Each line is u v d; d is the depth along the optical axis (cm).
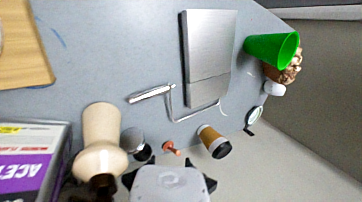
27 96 16.0
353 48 35.7
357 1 33.0
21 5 10.5
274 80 38.2
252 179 34.5
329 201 29.3
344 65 38.3
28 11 11.4
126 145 24.3
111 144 14.9
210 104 36.3
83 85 19.3
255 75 39.7
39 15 12.6
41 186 11.2
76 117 21.3
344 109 39.5
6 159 11.5
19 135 14.5
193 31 20.6
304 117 51.8
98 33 16.7
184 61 25.7
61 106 19.1
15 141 13.6
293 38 23.2
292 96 55.9
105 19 16.2
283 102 60.0
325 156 45.1
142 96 22.6
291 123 57.1
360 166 35.9
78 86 19.0
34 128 16.5
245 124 55.5
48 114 18.7
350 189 33.1
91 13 15.1
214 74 27.7
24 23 11.3
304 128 52.0
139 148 24.3
